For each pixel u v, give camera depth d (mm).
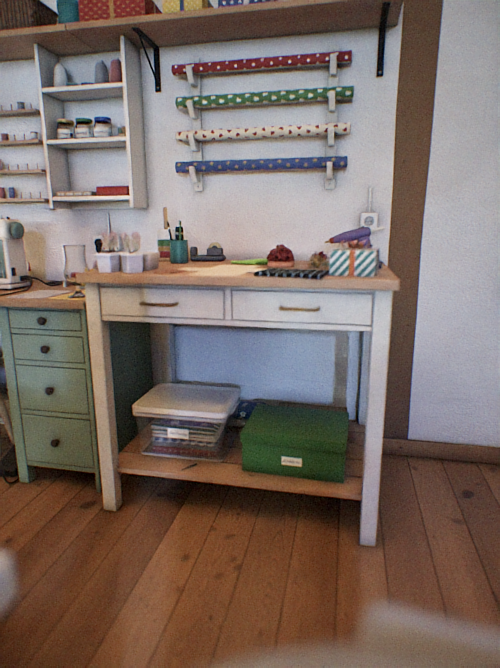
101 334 1491
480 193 1745
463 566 1370
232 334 2086
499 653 294
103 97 1948
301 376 2061
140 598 1257
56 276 2211
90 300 1471
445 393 1941
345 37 1724
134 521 1585
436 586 1294
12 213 2186
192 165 1873
